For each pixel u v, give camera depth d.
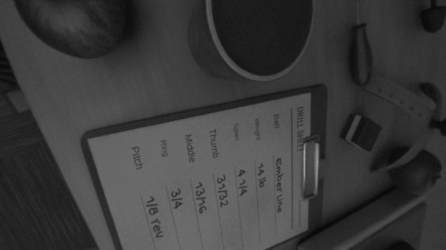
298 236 0.310
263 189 0.262
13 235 0.955
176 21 0.186
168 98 0.200
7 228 0.939
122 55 0.177
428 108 0.252
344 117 0.287
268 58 0.123
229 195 0.247
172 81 0.197
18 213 0.942
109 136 0.186
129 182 0.202
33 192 0.945
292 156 0.266
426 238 0.423
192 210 0.234
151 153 0.203
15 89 0.664
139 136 0.195
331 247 0.288
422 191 0.302
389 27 0.276
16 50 0.152
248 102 0.227
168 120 0.202
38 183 0.943
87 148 0.183
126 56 0.179
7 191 0.906
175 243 0.237
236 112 0.224
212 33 0.107
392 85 0.257
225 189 0.242
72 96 0.172
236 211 0.256
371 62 0.245
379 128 0.271
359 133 0.264
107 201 0.199
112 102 0.184
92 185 0.194
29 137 0.890
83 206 0.196
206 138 0.219
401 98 0.253
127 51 0.178
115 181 0.197
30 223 0.970
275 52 0.123
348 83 0.274
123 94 0.185
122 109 0.188
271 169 0.259
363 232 0.299
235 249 0.271
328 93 0.266
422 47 0.310
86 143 0.181
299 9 0.122
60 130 0.175
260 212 0.270
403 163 0.296
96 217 0.203
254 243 0.280
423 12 0.266
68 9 0.110
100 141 0.184
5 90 0.684
